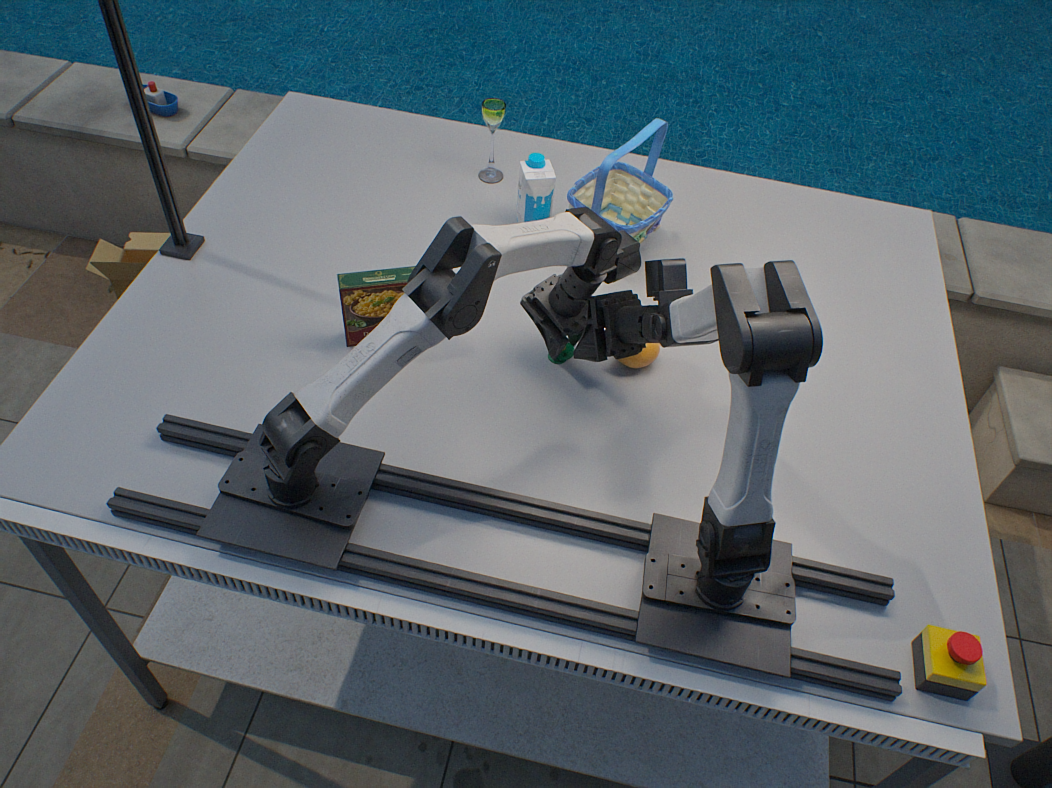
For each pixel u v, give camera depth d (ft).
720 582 3.344
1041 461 7.114
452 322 3.417
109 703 5.994
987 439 7.914
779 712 3.414
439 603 3.565
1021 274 7.538
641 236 4.913
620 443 4.207
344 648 5.637
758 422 2.952
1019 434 7.294
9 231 9.301
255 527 3.610
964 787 6.018
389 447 4.090
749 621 3.479
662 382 4.503
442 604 3.564
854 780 6.005
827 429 4.364
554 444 4.174
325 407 3.384
